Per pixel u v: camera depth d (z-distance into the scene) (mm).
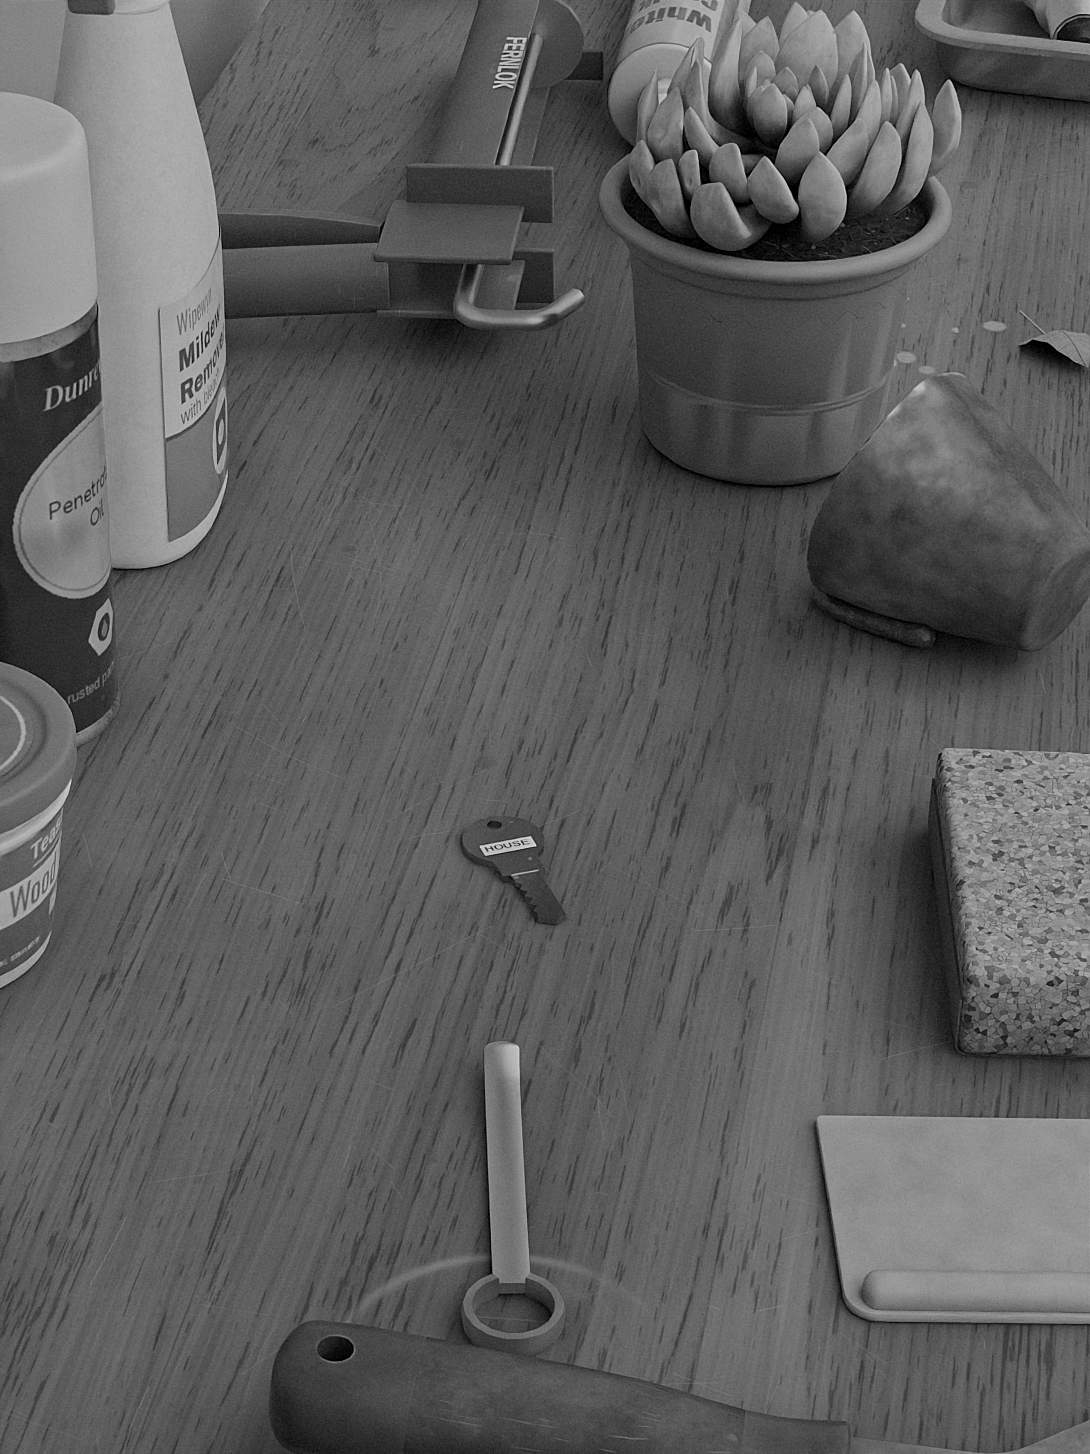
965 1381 790
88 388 957
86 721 1008
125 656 1054
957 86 1470
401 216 1243
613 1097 876
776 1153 858
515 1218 830
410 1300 809
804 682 1051
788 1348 798
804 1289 816
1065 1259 823
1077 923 897
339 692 1039
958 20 1507
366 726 1023
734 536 1128
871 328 1128
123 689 1037
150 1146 854
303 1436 740
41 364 937
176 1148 854
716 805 992
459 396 1209
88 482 971
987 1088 883
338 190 1359
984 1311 806
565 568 1107
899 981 921
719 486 1157
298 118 1421
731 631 1076
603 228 1335
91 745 1010
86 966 918
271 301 1221
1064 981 878
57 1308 803
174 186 1046
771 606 1089
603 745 1017
